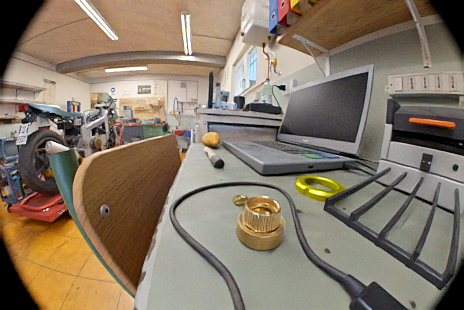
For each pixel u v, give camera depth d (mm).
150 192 177
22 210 388
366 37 313
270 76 1028
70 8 554
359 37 339
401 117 124
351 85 274
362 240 67
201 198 122
